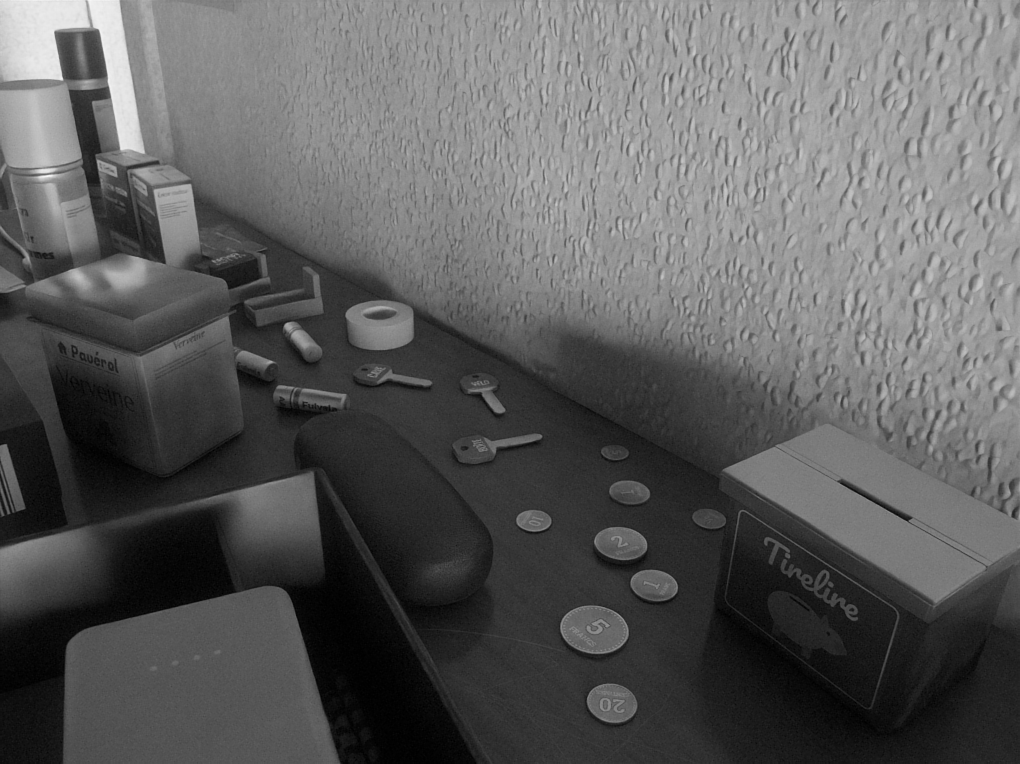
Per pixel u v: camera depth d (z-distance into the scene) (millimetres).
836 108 419
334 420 494
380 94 706
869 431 458
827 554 349
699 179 493
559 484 511
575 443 552
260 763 224
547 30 547
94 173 927
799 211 451
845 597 349
